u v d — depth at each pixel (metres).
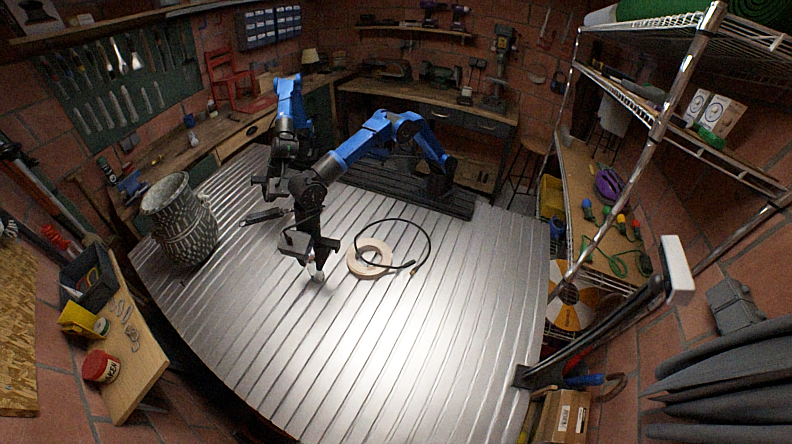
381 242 0.775
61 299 0.351
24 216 0.384
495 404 0.450
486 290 0.685
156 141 1.176
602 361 0.705
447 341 0.580
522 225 0.870
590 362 0.791
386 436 0.408
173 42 0.973
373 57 2.077
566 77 1.512
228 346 0.526
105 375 0.293
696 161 0.449
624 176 1.010
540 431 0.619
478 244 0.804
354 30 2.042
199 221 0.646
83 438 0.169
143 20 0.692
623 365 0.564
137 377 0.343
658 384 0.302
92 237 0.663
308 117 1.892
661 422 0.298
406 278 0.715
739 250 0.264
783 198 0.172
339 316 0.626
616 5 0.482
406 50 2.009
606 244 0.702
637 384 0.450
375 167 1.031
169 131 1.253
